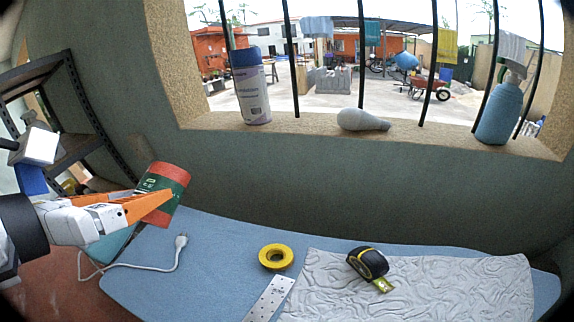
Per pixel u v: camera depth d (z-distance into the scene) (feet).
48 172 1.393
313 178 1.594
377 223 1.805
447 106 11.338
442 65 17.490
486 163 1.011
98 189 3.321
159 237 1.353
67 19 0.938
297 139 1.369
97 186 3.421
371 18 16.453
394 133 1.247
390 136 1.214
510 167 0.943
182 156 1.921
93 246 1.023
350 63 37.781
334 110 11.051
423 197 1.400
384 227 1.826
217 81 19.039
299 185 1.703
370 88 15.805
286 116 1.641
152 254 1.193
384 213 1.667
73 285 2.285
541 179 0.854
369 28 6.383
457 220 1.468
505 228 1.337
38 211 0.216
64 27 1.028
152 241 1.310
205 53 23.190
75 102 1.968
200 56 22.529
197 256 1.208
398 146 1.173
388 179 1.382
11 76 0.673
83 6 0.821
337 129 1.352
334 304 0.843
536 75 0.644
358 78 20.439
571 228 0.865
